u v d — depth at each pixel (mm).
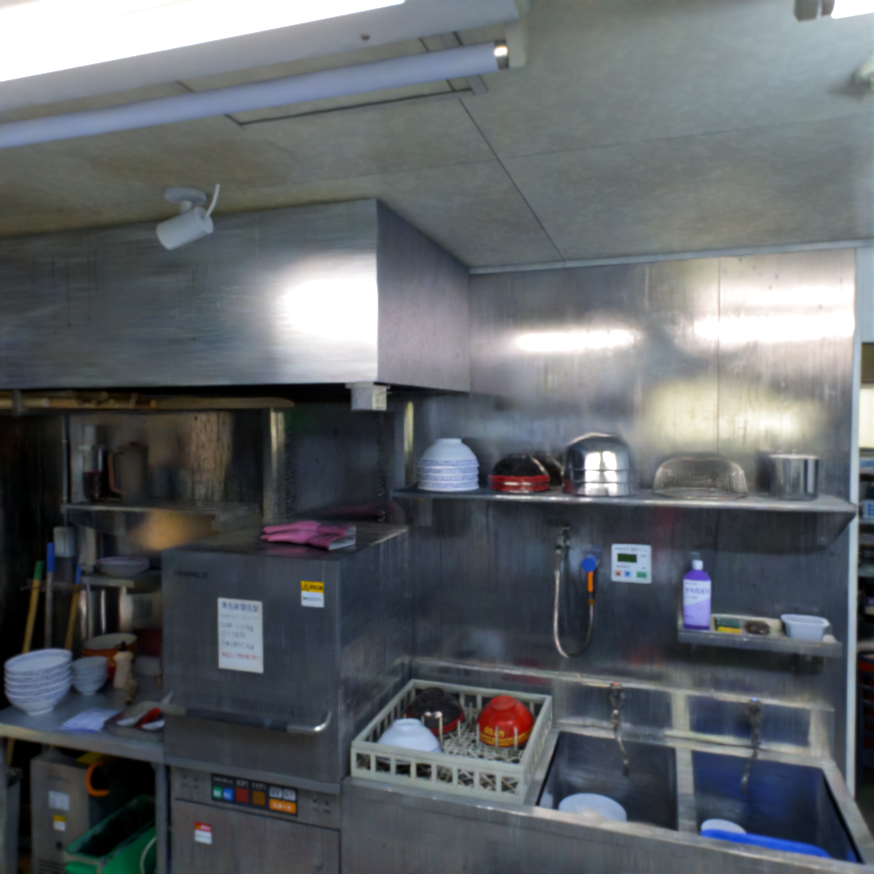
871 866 1617
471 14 759
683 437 2233
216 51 836
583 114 1190
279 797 2075
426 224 1869
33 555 3086
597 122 1222
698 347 2209
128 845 2393
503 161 1407
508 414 2405
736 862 1663
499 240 2044
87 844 2421
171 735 2155
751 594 2189
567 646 2373
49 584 2964
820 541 2119
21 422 3079
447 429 2475
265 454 2659
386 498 2558
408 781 1956
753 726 2079
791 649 2039
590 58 1004
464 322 2372
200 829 2168
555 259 2298
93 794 2438
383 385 1774
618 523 2305
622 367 2282
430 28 786
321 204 1683
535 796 1901
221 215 1769
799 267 2113
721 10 888
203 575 2097
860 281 2065
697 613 2152
